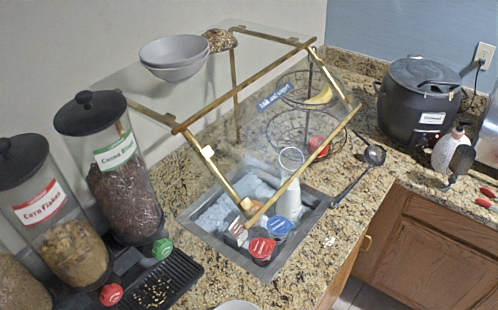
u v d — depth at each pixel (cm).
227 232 96.7
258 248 91.7
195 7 94.9
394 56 150.4
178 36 72.8
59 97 73.4
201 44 70.5
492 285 110.1
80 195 89.5
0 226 72.3
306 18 147.8
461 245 109.8
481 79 127.8
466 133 126.2
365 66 160.8
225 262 91.5
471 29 119.7
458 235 107.9
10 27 58.1
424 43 137.0
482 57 122.2
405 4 132.7
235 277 87.8
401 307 161.5
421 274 131.4
